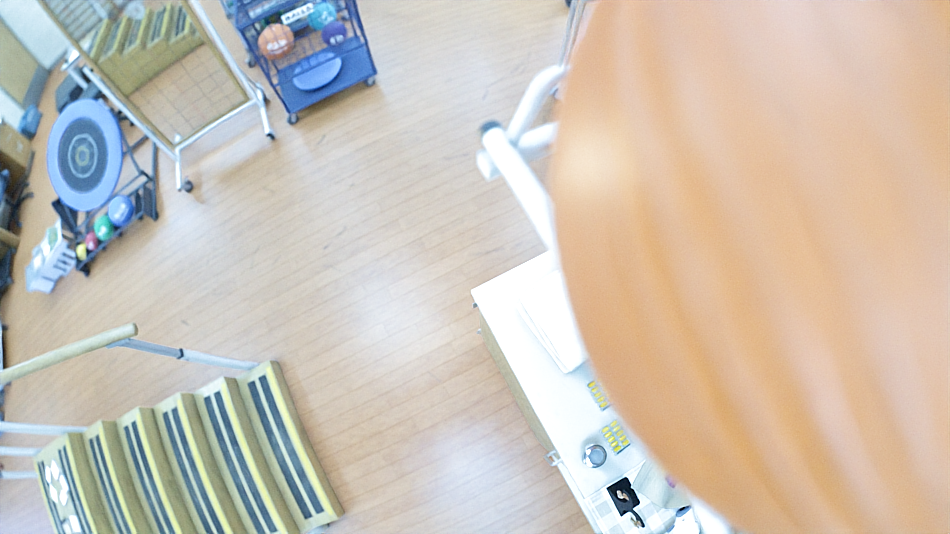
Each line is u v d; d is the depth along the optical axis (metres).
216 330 1.705
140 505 1.035
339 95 2.165
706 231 0.089
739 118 0.076
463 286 1.830
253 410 1.508
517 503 1.542
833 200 0.060
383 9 2.445
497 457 1.604
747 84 0.072
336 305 1.778
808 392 0.071
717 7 0.076
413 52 2.290
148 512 1.037
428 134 2.083
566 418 0.857
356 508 1.498
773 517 0.094
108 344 0.740
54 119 2.224
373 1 2.482
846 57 0.051
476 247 1.891
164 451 1.219
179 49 1.310
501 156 0.374
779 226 0.071
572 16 1.512
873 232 0.053
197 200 1.925
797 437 0.076
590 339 0.170
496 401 1.679
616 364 0.147
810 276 0.067
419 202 1.953
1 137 1.444
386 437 1.608
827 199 0.061
